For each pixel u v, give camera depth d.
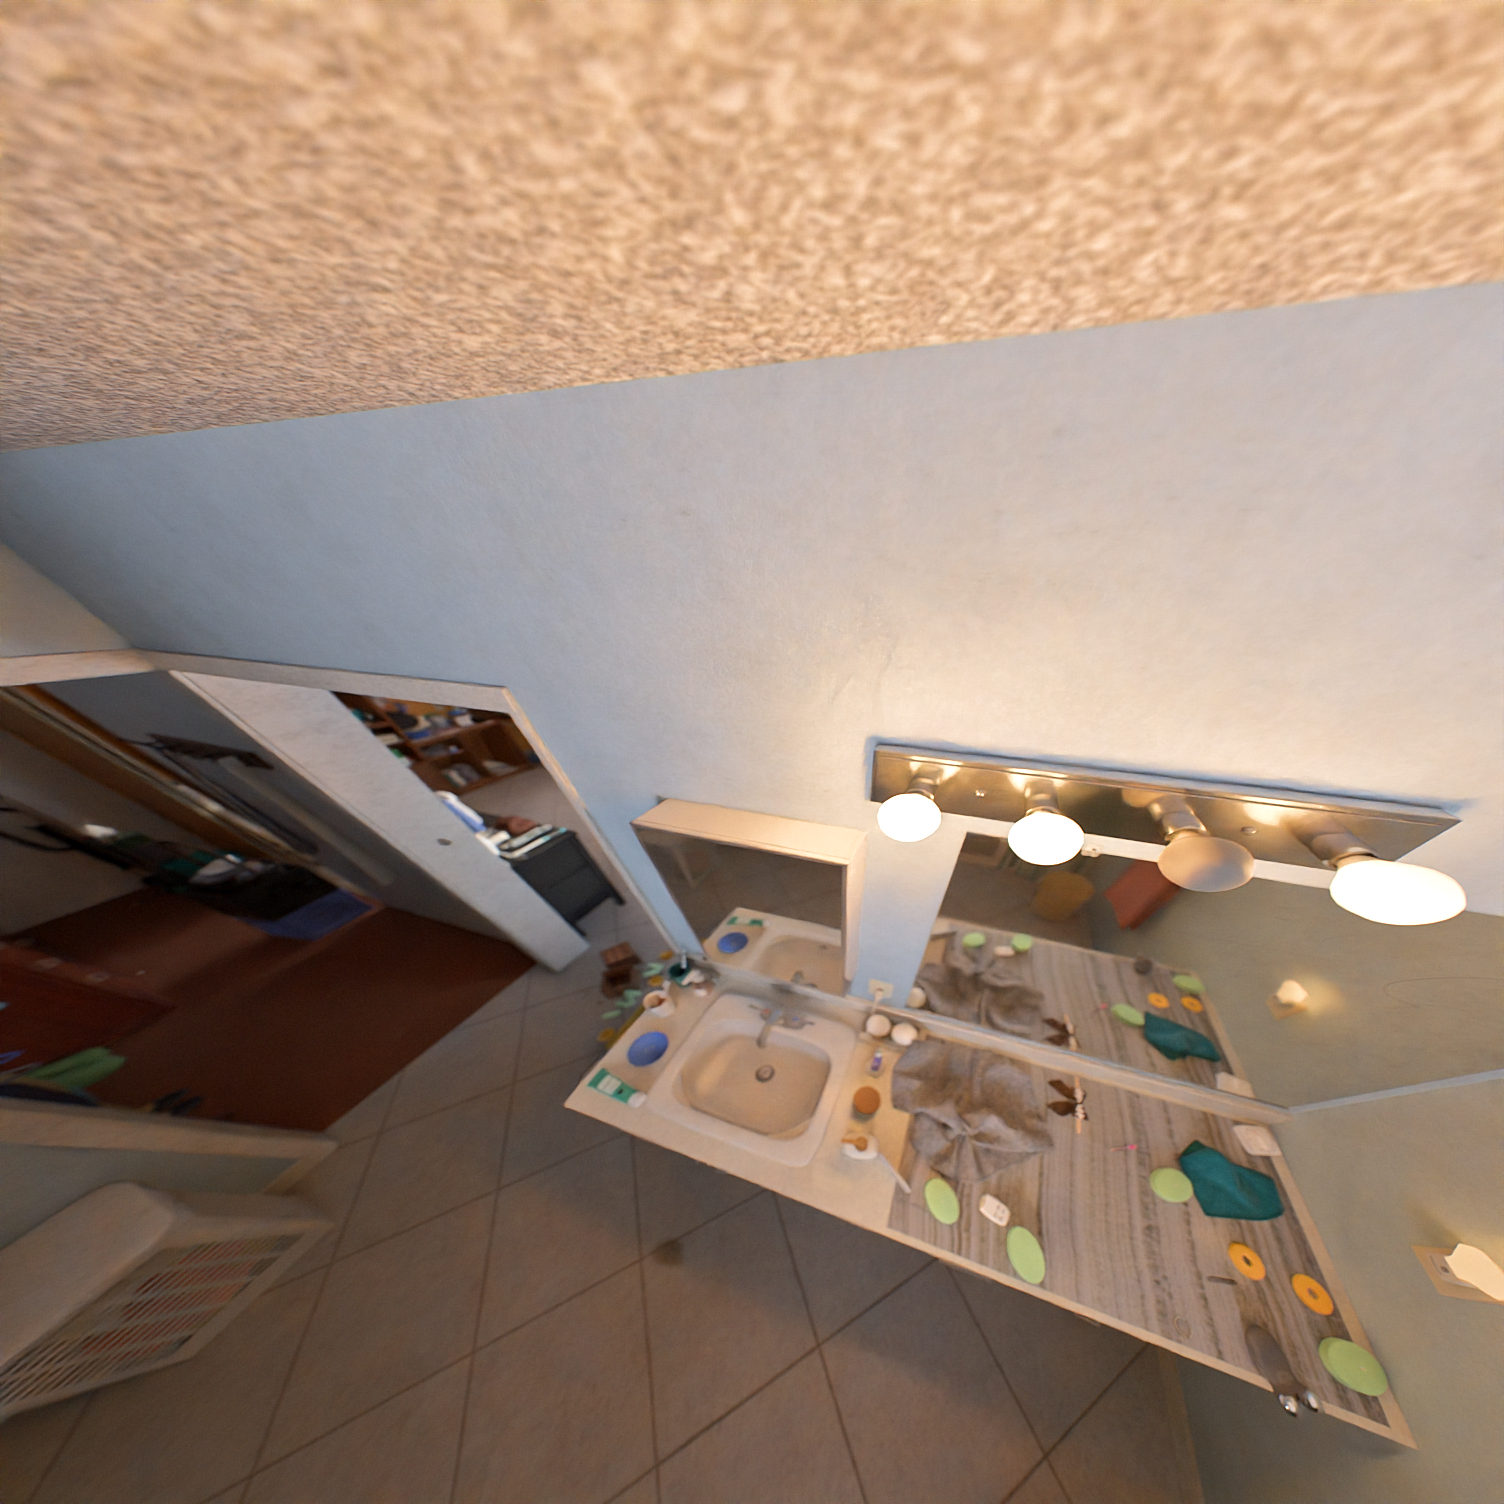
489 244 0.209
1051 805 0.465
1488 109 0.142
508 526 0.474
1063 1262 0.838
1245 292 0.231
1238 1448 0.915
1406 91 0.137
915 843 0.676
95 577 0.782
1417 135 0.150
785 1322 1.213
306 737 1.176
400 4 0.121
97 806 2.580
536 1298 1.244
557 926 2.175
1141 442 0.294
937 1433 1.059
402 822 1.436
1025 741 0.488
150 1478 0.987
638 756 0.714
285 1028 1.963
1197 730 0.425
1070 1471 1.017
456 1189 1.461
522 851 2.032
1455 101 0.140
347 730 1.249
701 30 0.126
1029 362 0.282
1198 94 0.139
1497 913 0.478
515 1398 1.093
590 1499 0.975
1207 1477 0.961
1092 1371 1.147
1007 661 0.428
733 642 0.501
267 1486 0.981
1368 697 0.364
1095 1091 1.123
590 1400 1.092
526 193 0.180
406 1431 1.048
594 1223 1.391
